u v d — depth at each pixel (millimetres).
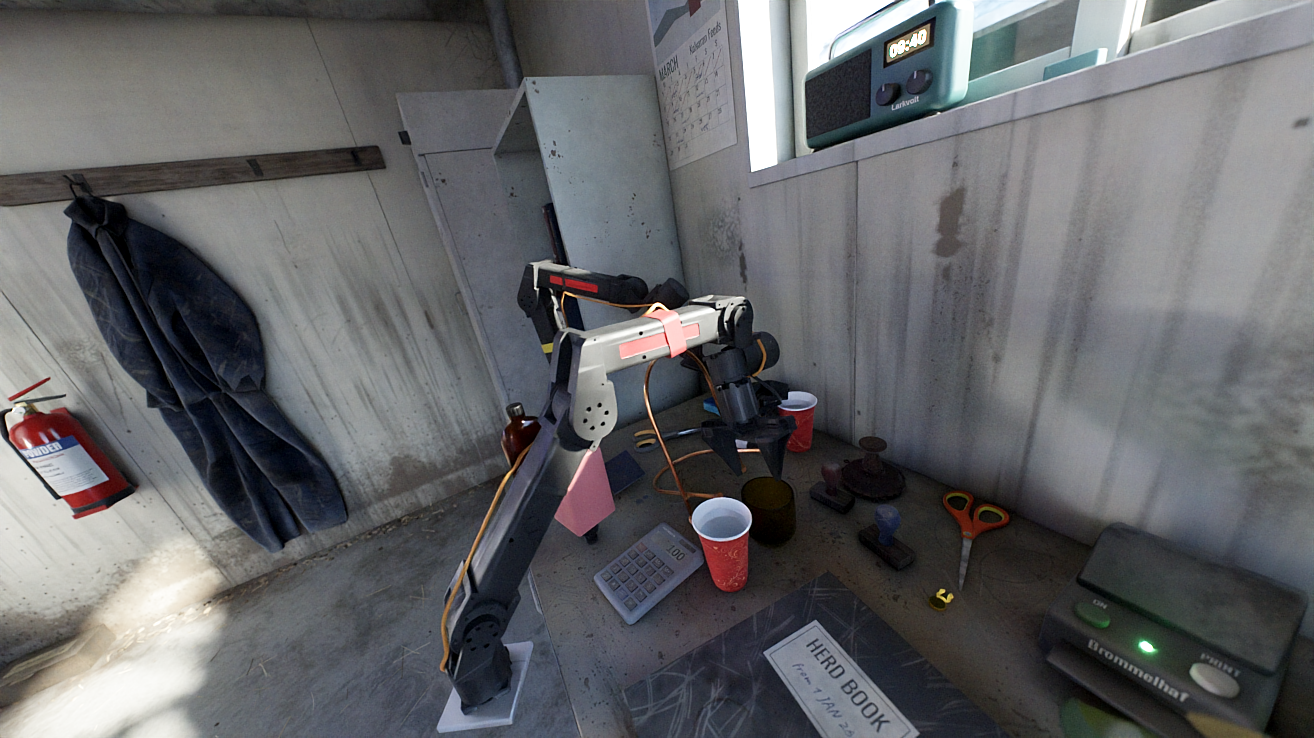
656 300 810
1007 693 375
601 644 495
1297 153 304
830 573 495
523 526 425
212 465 1646
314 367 1801
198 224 1524
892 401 676
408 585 1653
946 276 542
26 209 1328
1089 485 480
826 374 785
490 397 2210
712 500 549
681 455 858
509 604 436
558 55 1376
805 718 362
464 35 1772
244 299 1636
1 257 1327
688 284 1122
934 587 484
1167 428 409
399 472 2079
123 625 1700
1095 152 391
